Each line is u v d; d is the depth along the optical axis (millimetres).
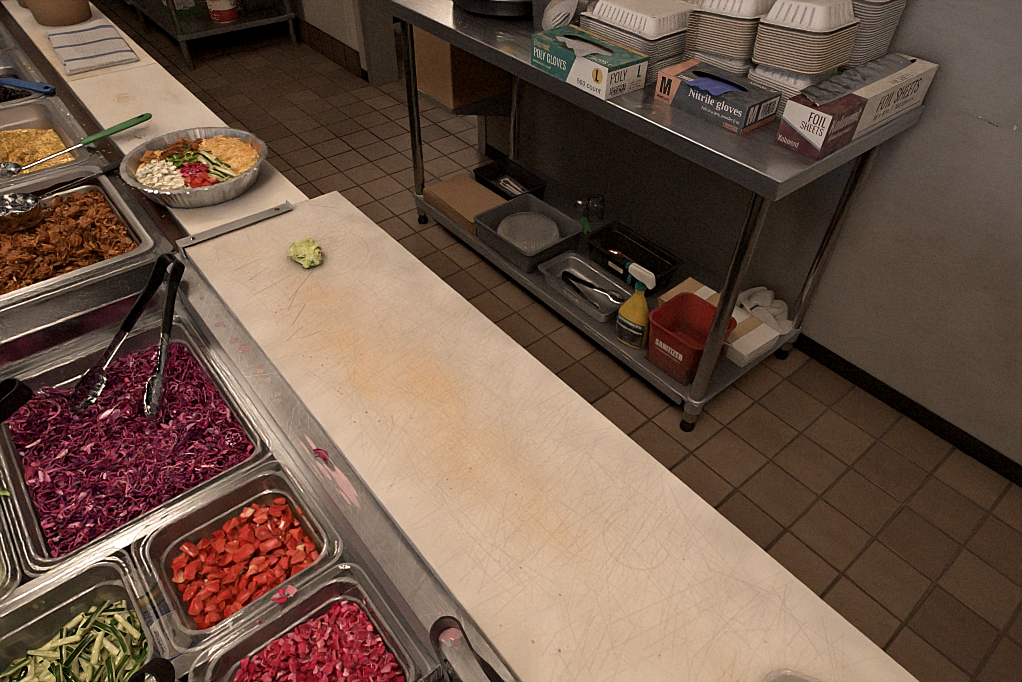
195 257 930
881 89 1380
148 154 1087
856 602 1546
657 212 2420
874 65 1460
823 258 1861
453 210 2434
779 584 591
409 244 2573
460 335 824
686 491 662
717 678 531
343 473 685
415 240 2594
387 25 3540
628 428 1919
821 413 1982
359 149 3141
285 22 4249
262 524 728
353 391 750
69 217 1077
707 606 575
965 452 1880
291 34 4046
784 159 1341
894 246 1787
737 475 1805
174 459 781
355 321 838
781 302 2079
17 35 1624
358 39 3611
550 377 774
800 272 2054
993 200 1555
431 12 1980
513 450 694
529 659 538
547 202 2582
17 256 968
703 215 2257
